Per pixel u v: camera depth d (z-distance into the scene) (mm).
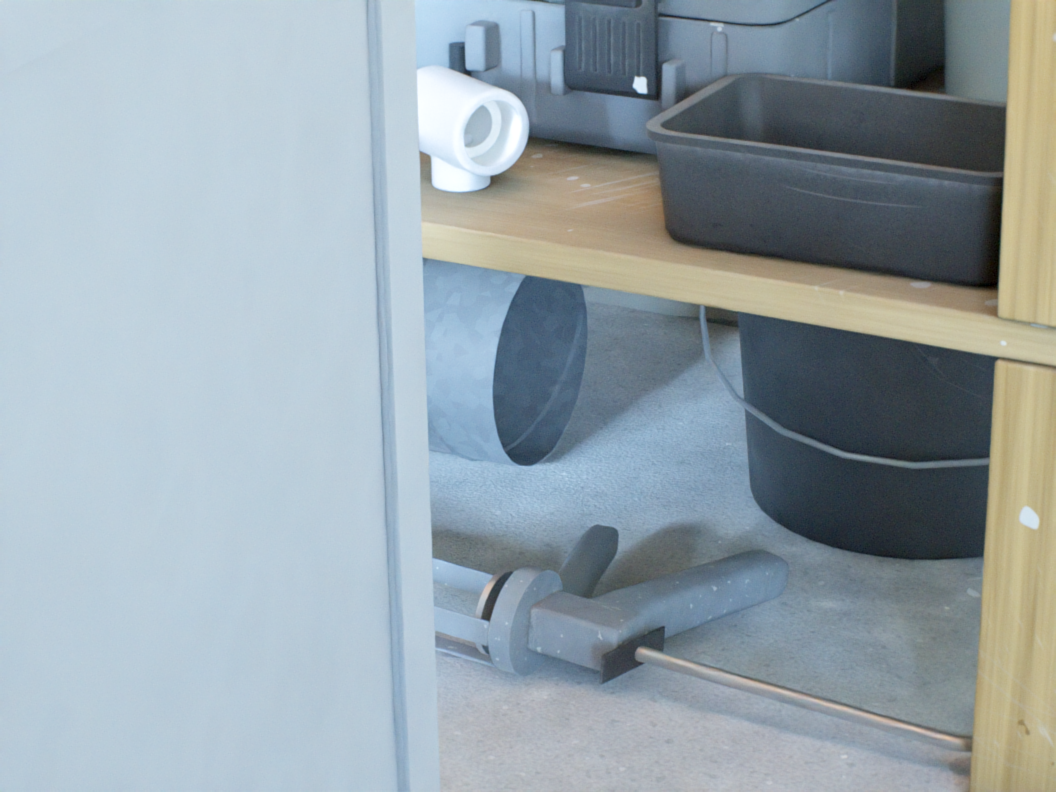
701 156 1171
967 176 1111
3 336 527
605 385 1692
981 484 1421
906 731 1227
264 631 667
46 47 525
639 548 1464
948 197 1123
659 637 1306
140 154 574
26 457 541
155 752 614
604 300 1834
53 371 548
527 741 1263
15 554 541
